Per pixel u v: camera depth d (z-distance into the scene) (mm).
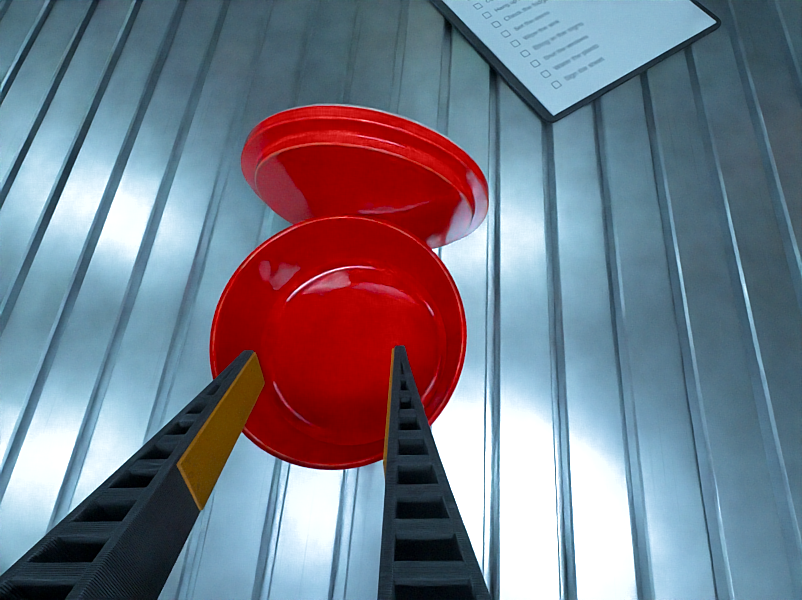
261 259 219
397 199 195
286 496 237
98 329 272
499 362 261
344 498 246
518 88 333
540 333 267
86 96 341
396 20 365
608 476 238
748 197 299
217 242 293
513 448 244
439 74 343
